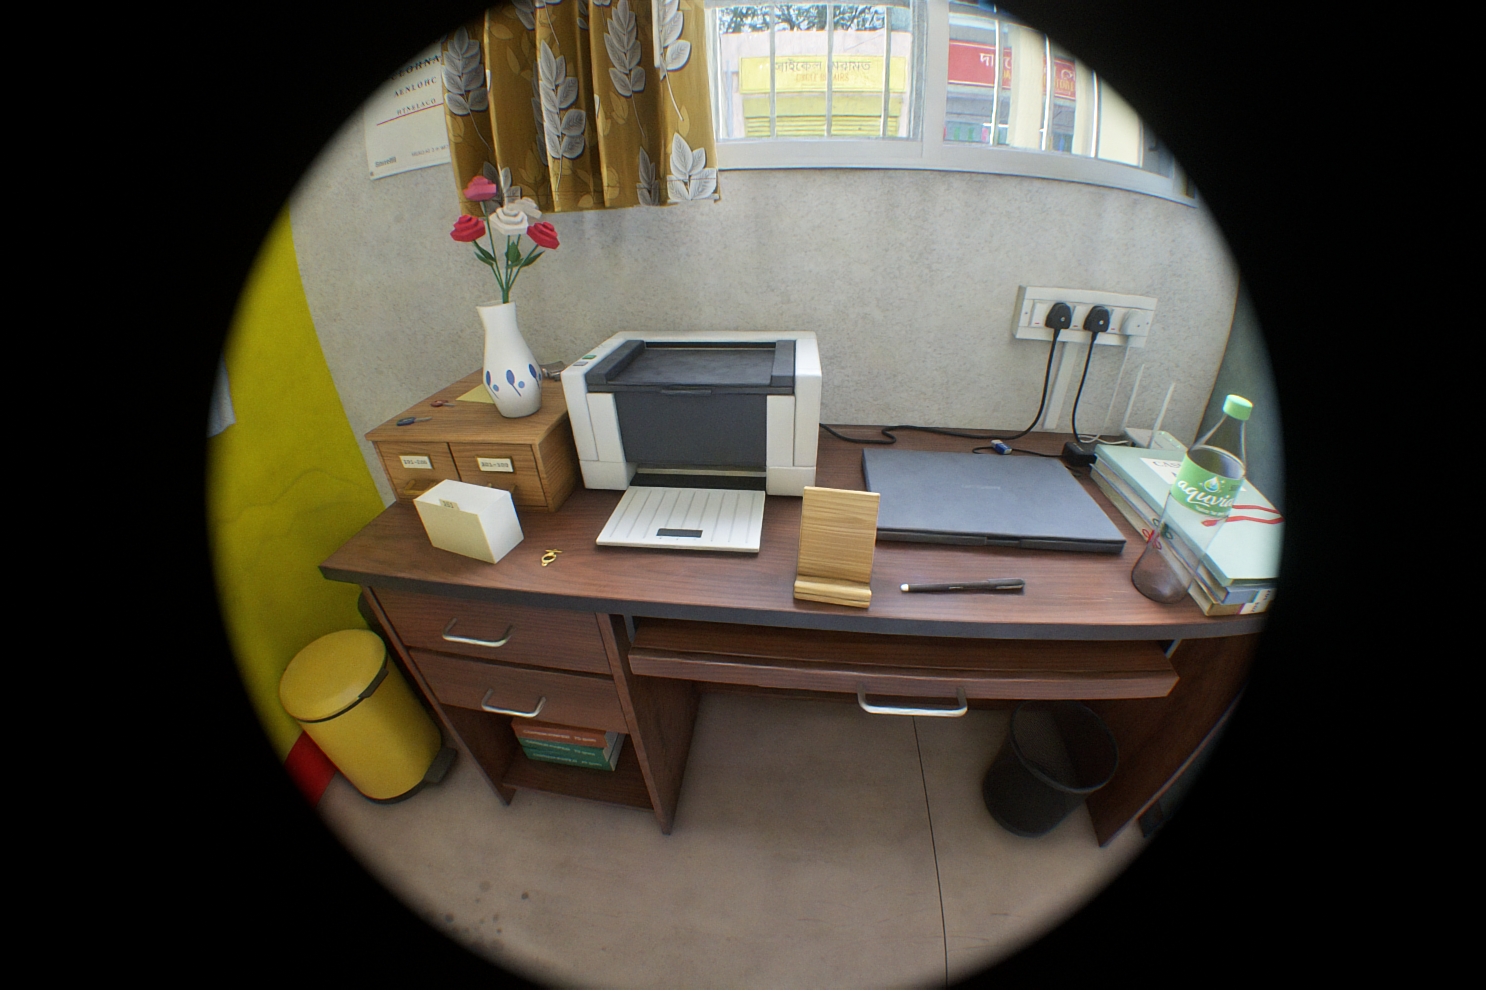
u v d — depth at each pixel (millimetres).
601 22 512
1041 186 691
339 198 806
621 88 587
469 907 788
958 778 1031
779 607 516
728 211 773
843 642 590
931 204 730
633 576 564
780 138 706
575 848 917
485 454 646
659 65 533
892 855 897
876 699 1080
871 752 1102
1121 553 573
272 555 885
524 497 678
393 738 921
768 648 584
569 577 564
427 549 613
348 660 875
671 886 858
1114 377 830
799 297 833
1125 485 648
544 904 815
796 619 516
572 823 963
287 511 926
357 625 1126
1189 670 701
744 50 6815
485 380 639
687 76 546
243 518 810
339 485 1071
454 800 989
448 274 875
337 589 1066
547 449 654
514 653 669
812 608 513
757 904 829
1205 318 744
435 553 606
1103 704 942
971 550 592
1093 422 880
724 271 825
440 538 602
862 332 852
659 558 592
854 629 514
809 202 752
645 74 627
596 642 631
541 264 850
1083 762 900
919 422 927
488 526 568
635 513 656
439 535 600
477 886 830
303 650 897
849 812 981
